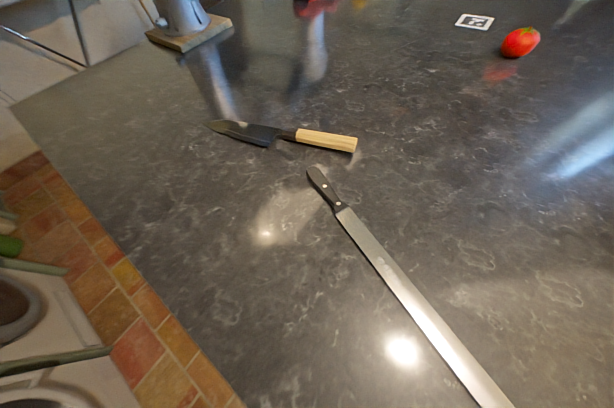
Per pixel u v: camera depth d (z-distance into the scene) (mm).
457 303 215
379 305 221
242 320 224
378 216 273
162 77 509
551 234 243
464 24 515
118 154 379
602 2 513
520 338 197
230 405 836
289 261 253
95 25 1530
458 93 385
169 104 447
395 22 553
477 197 275
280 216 285
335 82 436
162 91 476
